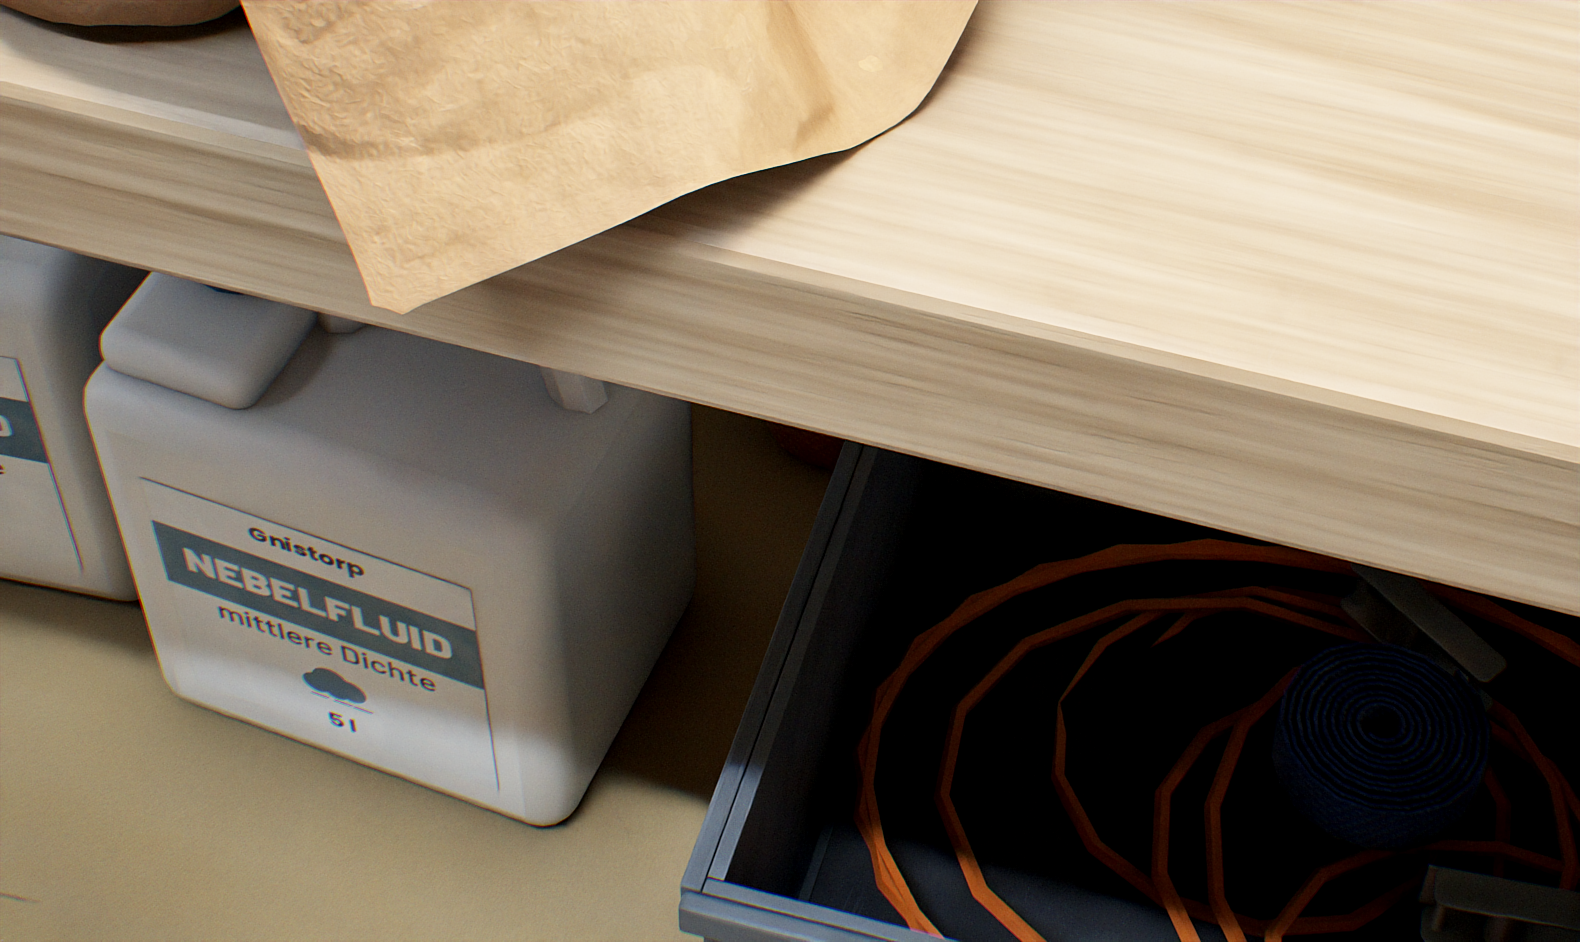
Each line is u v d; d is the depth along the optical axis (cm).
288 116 37.1
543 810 105.7
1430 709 102.6
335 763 109.4
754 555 117.9
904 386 36.8
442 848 106.9
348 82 34.0
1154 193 36.9
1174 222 36.5
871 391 37.0
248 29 38.3
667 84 34.5
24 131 38.0
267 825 107.3
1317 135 37.9
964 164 37.1
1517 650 111.3
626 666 107.9
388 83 34.1
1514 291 35.9
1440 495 35.4
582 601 99.8
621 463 99.5
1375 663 104.0
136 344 95.8
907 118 37.7
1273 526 36.8
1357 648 104.8
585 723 104.8
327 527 96.2
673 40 34.7
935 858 103.1
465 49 34.2
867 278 35.6
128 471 98.5
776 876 98.4
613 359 38.1
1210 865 101.2
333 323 98.2
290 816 107.6
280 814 107.6
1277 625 111.6
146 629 113.6
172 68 37.7
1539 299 35.8
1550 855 104.5
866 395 37.1
